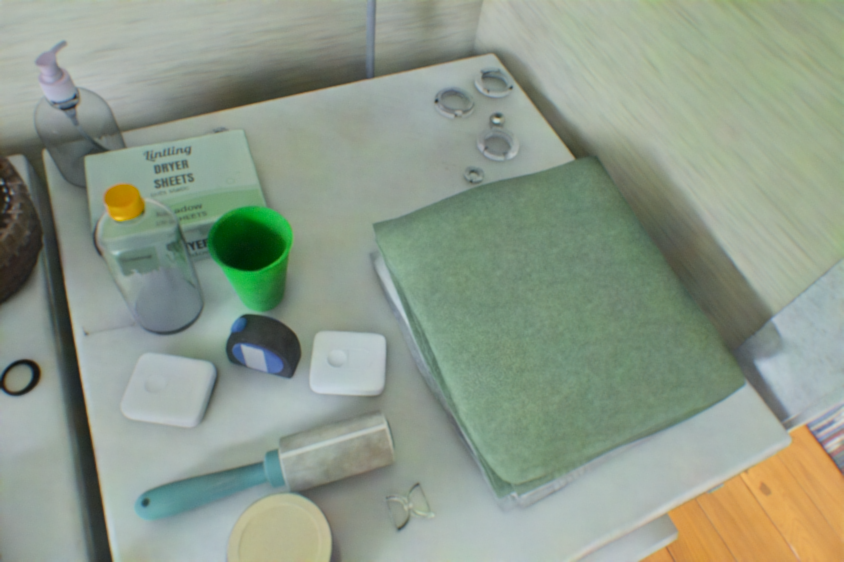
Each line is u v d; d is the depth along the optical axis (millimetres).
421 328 620
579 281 630
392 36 1018
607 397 564
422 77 923
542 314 606
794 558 1482
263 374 633
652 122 763
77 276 675
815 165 585
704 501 1539
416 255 631
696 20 659
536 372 570
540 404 552
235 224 624
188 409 588
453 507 577
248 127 829
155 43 854
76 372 681
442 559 551
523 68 989
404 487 583
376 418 557
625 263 641
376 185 793
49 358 620
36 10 755
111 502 550
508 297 612
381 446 547
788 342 653
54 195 734
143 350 634
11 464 560
